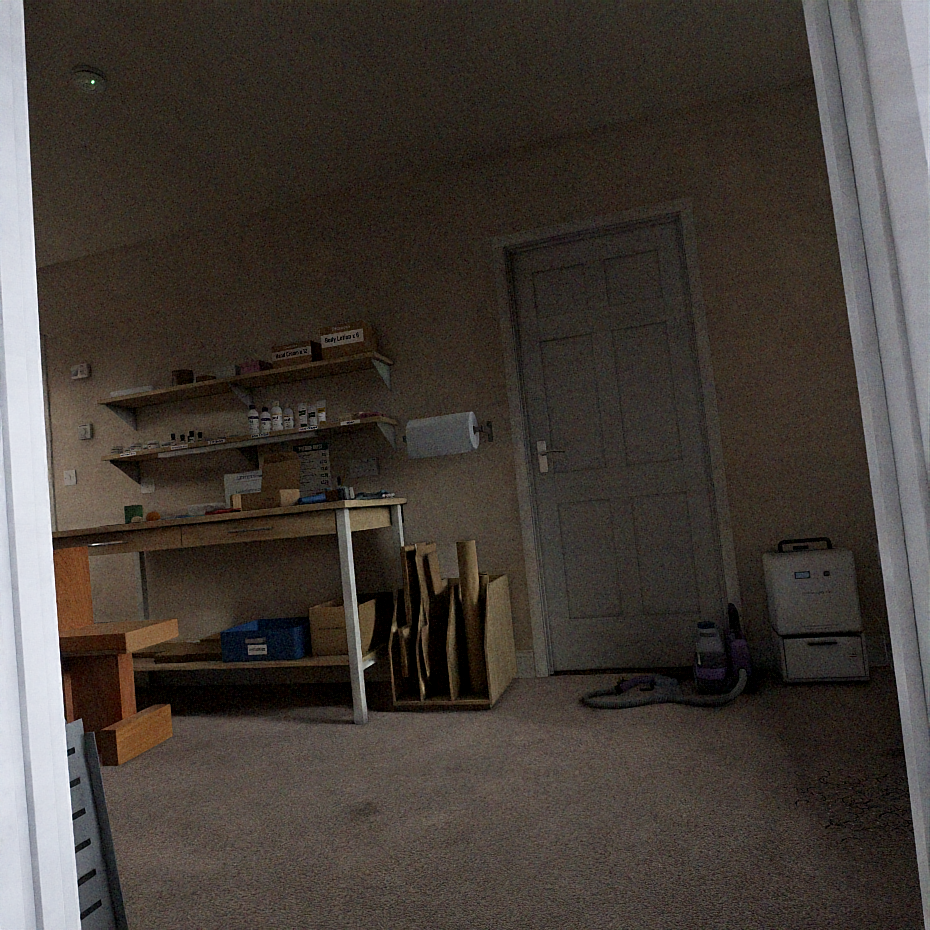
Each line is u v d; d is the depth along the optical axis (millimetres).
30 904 745
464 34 2355
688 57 2603
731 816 1596
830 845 1424
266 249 3515
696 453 2951
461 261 3215
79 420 3826
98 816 1334
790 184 2820
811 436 2772
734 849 1450
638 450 3034
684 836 1528
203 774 2225
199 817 1888
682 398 2974
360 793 1951
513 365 3119
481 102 2771
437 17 2259
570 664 3077
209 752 2443
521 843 1573
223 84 2489
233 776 2182
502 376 3144
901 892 1238
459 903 1356
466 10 2239
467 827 1679
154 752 2500
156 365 3688
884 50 485
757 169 2858
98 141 2760
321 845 1658
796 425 2789
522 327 3183
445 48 2418
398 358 3291
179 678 3570
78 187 3102
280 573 3439
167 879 1559
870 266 529
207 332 3602
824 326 2770
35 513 812
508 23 2321
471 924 1283
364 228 3362
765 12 2383
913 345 478
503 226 3163
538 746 2186
